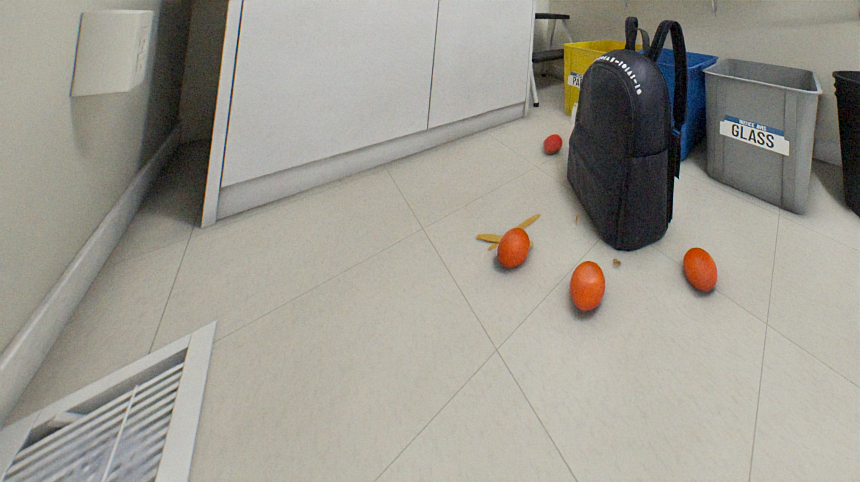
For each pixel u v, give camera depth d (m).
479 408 0.316
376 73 0.739
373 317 0.399
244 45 0.563
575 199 0.673
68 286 0.363
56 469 0.259
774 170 0.696
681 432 0.308
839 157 0.913
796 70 0.972
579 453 0.289
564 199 0.670
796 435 0.311
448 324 0.397
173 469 0.263
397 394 0.323
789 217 0.658
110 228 0.455
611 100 0.611
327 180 0.676
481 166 0.784
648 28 1.423
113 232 0.467
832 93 0.943
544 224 0.590
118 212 0.476
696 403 0.332
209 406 0.305
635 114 0.560
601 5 1.640
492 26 1.014
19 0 0.261
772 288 0.481
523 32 1.128
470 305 0.423
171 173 0.674
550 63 1.897
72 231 0.379
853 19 0.923
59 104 0.328
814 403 0.338
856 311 0.451
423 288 0.444
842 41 0.936
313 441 0.286
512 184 0.714
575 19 1.772
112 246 0.469
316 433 0.291
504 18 1.054
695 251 0.493
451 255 0.504
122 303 0.397
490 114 1.029
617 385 0.343
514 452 0.287
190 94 0.812
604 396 0.333
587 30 1.698
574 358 0.367
